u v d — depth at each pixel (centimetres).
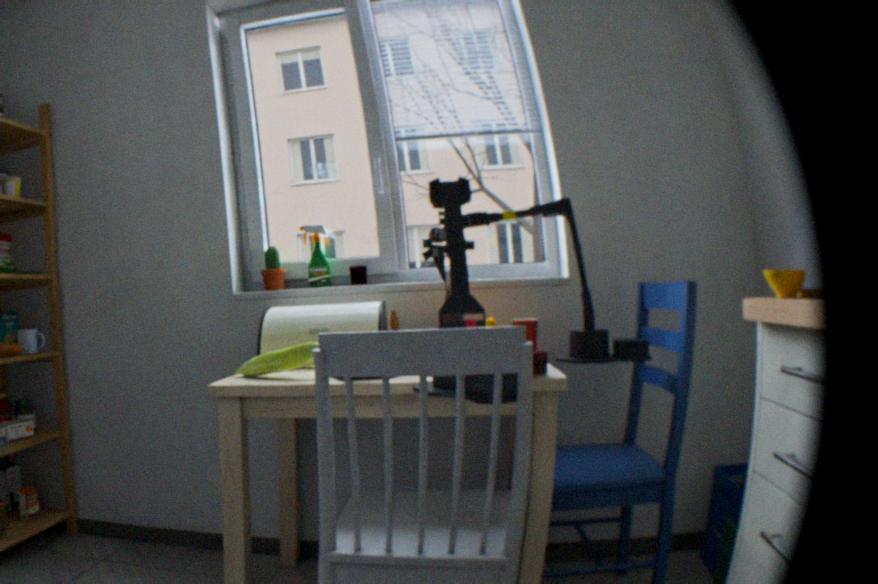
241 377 166.9
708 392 136.9
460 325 111.4
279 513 217.8
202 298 225.9
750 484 68.1
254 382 154.1
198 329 227.7
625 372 154.1
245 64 219.1
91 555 233.4
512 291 172.8
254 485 221.8
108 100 237.6
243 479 155.7
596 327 158.7
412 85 189.2
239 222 229.1
